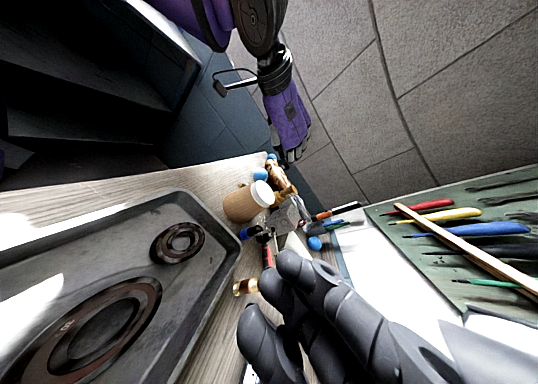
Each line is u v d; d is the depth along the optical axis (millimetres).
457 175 671
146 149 1100
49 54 605
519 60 539
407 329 78
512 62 542
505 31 526
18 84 749
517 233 410
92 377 130
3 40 549
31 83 757
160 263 181
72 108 853
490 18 522
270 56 280
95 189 183
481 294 370
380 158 703
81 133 814
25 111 745
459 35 537
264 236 336
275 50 290
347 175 776
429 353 71
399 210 591
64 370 125
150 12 593
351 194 818
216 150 961
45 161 785
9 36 564
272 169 580
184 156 1072
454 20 531
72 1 806
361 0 552
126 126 985
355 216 796
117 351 139
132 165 1001
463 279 395
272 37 251
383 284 477
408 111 616
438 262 436
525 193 496
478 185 587
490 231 420
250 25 247
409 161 683
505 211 484
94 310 137
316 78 644
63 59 626
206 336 196
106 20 829
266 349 102
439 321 53
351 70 608
